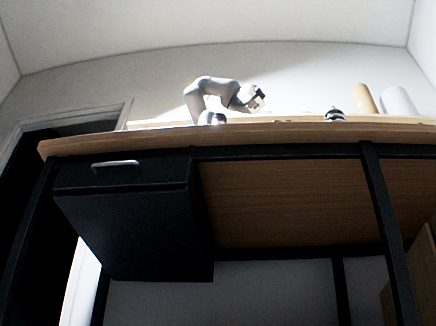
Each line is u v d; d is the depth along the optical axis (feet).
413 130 3.121
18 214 7.807
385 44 8.752
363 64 8.095
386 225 2.652
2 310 2.352
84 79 8.571
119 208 3.211
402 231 4.542
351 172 3.623
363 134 3.191
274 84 7.624
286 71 7.946
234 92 4.542
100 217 3.336
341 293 4.336
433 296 2.731
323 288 4.693
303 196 3.961
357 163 3.511
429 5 6.690
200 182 3.724
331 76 7.757
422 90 7.398
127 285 4.895
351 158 3.227
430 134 3.125
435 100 7.156
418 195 3.905
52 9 7.705
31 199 3.072
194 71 8.190
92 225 3.456
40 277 8.665
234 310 4.594
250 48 8.749
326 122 3.226
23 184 8.062
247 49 8.722
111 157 3.368
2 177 7.121
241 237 4.664
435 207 4.093
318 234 4.593
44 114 7.706
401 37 8.483
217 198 4.010
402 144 3.237
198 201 3.568
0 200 6.981
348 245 4.792
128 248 3.809
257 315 4.531
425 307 2.879
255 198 4.002
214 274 4.939
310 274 4.838
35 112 7.905
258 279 4.851
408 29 8.229
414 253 3.213
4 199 7.203
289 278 4.826
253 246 4.846
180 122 5.778
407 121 5.580
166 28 8.639
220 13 8.314
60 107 7.863
